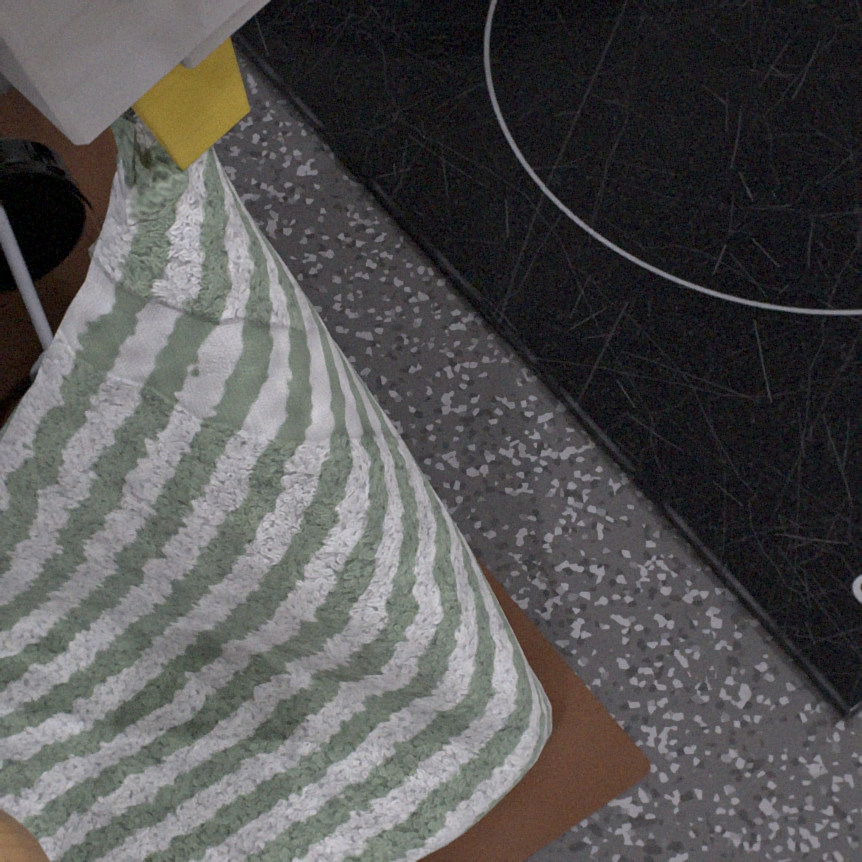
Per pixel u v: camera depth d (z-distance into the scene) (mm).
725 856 565
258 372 456
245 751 562
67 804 549
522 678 543
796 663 595
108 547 511
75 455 479
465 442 638
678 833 569
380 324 661
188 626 550
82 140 314
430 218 677
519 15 727
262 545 489
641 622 604
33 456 485
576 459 635
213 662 565
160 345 446
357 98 705
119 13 302
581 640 601
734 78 712
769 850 566
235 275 444
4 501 506
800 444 631
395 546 503
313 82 709
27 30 291
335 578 497
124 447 472
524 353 650
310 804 551
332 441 477
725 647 600
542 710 559
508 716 541
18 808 547
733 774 578
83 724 570
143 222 423
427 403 645
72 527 506
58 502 497
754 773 579
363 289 669
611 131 698
